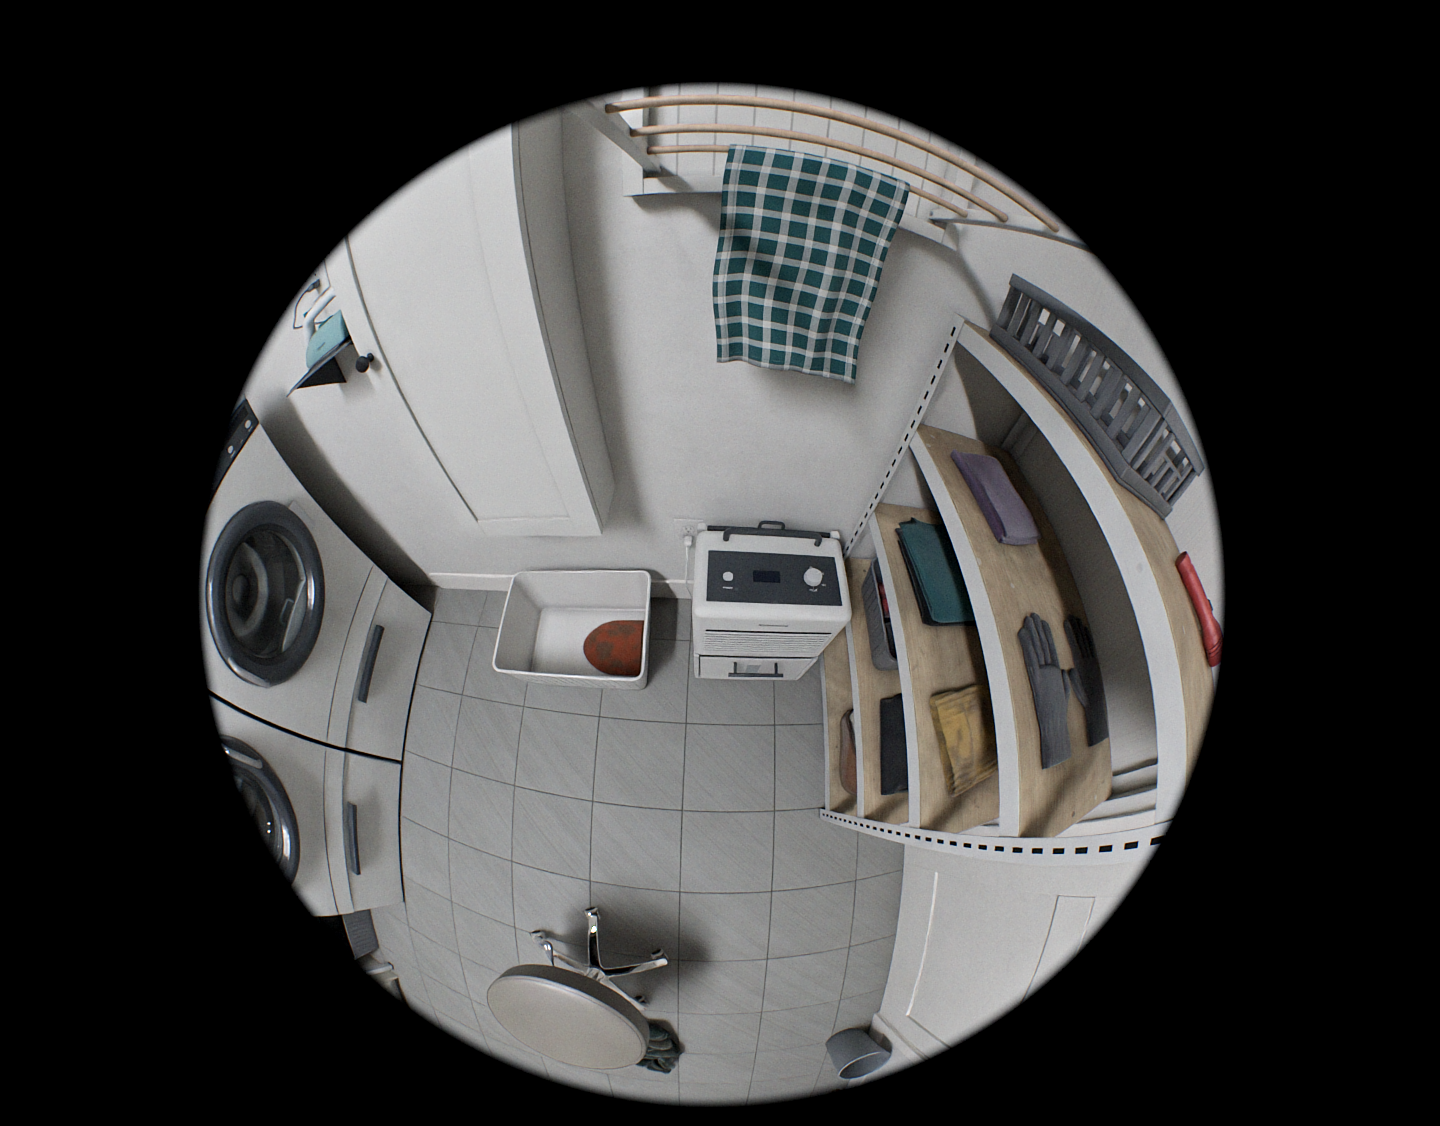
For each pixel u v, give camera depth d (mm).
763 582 783
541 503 694
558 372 442
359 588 828
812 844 974
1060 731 298
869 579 937
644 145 138
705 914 849
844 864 931
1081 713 322
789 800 1051
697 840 982
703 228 335
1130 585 165
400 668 1059
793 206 224
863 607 989
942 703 571
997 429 598
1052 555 464
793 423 691
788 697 1222
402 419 433
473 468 585
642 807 1030
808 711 1198
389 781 866
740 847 973
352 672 775
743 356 446
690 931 813
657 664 1265
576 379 515
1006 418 563
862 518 890
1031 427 517
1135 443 140
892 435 685
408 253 172
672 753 1121
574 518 729
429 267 212
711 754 1123
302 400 379
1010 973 212
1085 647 360
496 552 1143
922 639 663
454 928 667
